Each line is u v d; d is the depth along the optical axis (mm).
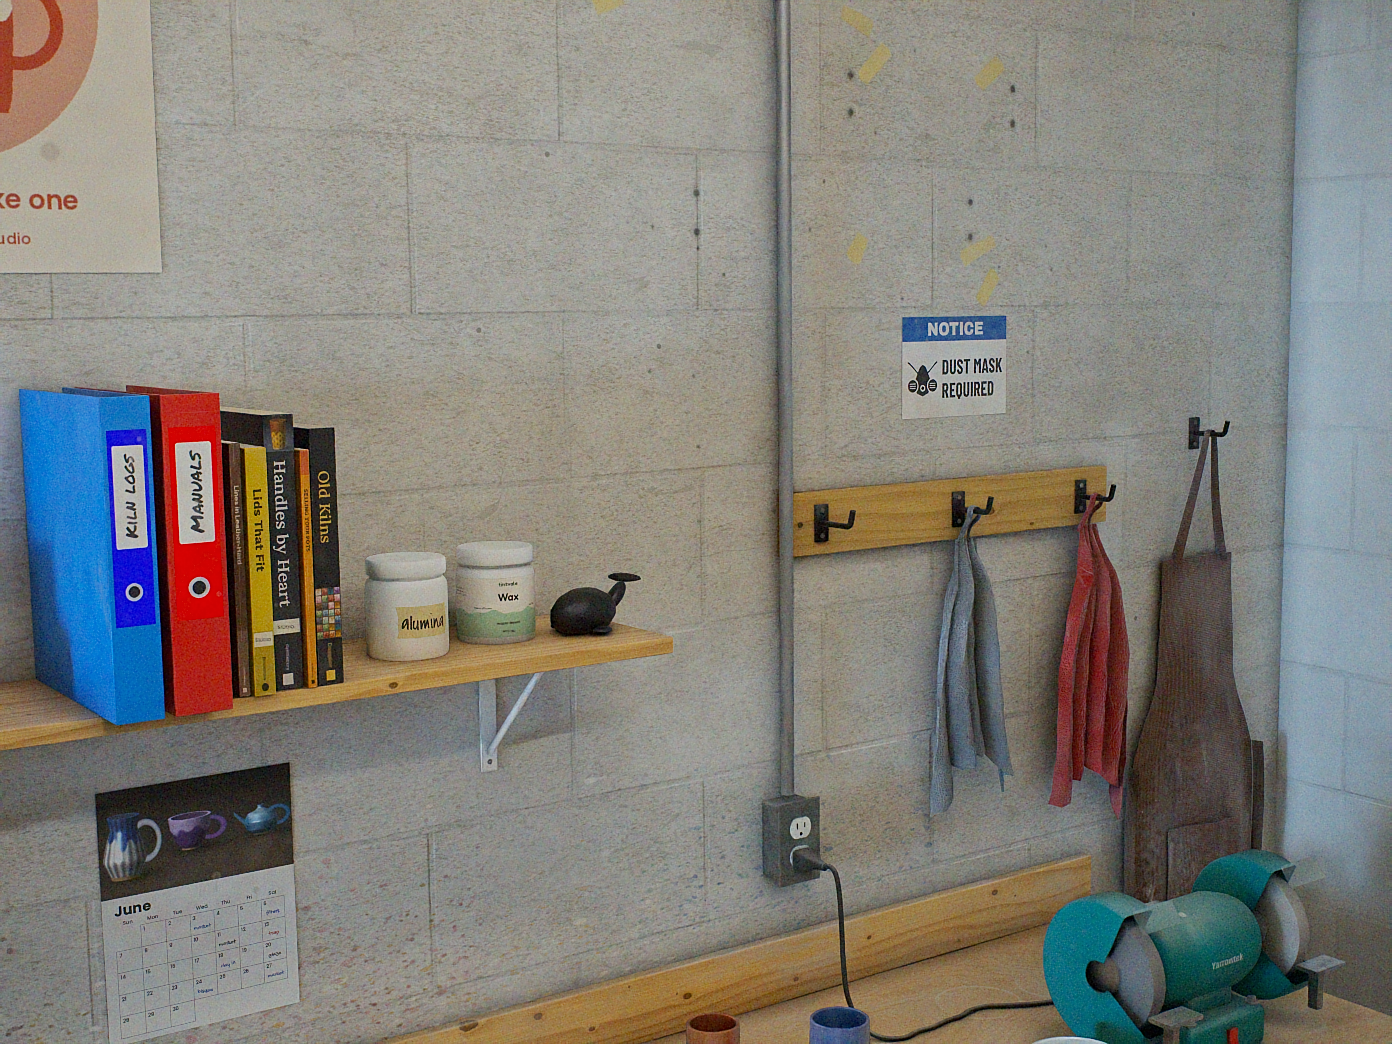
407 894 2092
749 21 2258
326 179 1950
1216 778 2883
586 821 2229
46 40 1765
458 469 2078
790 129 2277
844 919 2482
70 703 1698
